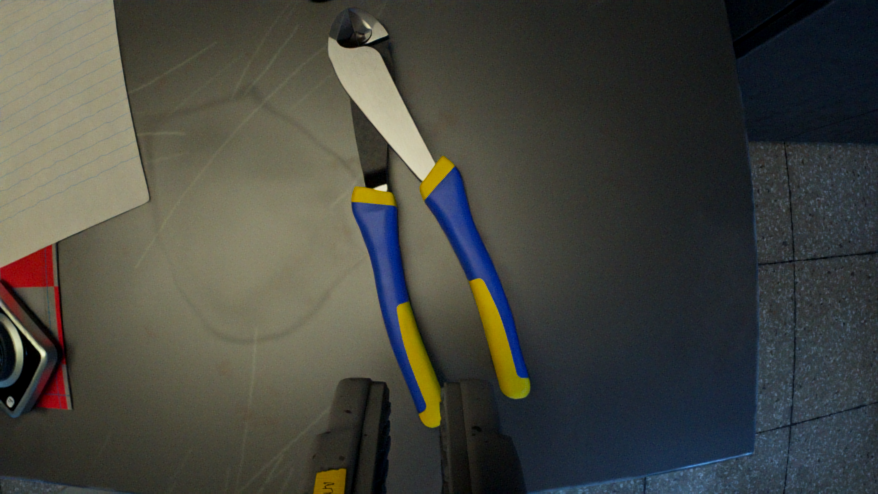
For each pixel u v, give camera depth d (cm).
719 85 26.5
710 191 26.4
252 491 25.4
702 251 26.3
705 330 26.2
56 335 25.1
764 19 47.8
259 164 25.8
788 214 112.3
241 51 25.9
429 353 25.8
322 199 25.8
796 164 112.7
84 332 25.3
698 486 110.3
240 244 25.7
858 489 111.5
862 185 113.2
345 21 24.8
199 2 25.9
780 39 47.2
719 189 26.4
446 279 25.9
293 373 25.6
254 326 25.6
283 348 25.6
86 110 25.4
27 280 25.1
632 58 26.4
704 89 26.5
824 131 93.8
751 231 26.4
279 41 26.0
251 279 25.7
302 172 25.8
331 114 25.9
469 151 26.1
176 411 25.4
